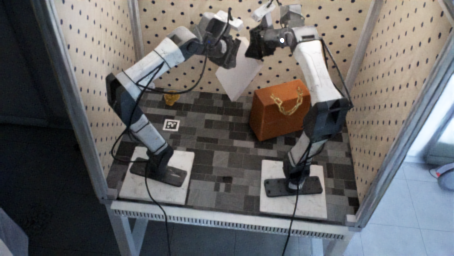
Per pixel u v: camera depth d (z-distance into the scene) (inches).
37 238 79.49
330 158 59.39
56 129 100.18
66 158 93.86
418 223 85.25
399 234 83.23
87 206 85.04
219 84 67.26
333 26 57.27
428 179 93.65
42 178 89.63
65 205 85.00
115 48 53.66
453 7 31.68
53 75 90.36
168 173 55.05
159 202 52.92
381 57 51.08
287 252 79.46
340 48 59.77
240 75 53.43
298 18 44.70
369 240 82.00
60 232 80.59
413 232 83.69
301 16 44.66
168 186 54.02
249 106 66.64
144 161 52.95
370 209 48.32
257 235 81.81
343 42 58.98
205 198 53.63
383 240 82.12
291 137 62.07
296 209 52.26
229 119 64.31
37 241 79.05
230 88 55.38
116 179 55.24
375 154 49.64
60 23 37.52
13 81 90.69
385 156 46.20
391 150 41.62
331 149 60.65
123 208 52.21
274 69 63.83
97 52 47.42
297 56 43.19
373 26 55.34
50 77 90.89
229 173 56.72
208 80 66.88
